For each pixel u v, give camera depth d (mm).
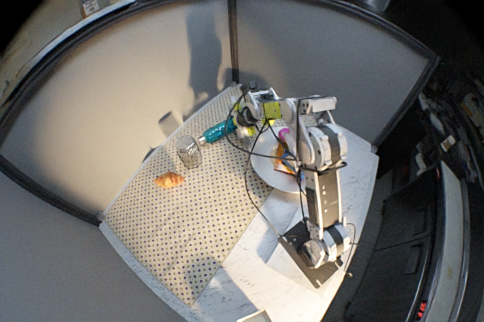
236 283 487
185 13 354
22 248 114
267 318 425
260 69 735
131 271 477
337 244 340
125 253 515
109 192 569
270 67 696
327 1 270
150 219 567
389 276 819
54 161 295
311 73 611
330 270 476
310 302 457
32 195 230
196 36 476
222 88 838
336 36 398
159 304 417
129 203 592
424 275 536
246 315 447
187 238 542
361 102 576
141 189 615
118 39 260
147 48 365
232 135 712
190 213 576
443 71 1053
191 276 493
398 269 770
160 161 666
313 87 668
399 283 688
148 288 462
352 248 522
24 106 121
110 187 564
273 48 593
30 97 127
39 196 260
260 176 573
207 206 586
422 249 636
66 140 309
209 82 727
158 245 531
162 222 563
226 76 797
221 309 454
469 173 663
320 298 460
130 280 419
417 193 912
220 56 660
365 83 493
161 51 416
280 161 595
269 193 603
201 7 373
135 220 565
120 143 513
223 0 401
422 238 679
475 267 282
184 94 650
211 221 565
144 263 504
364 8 2096
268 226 558
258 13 453
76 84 245
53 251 206
